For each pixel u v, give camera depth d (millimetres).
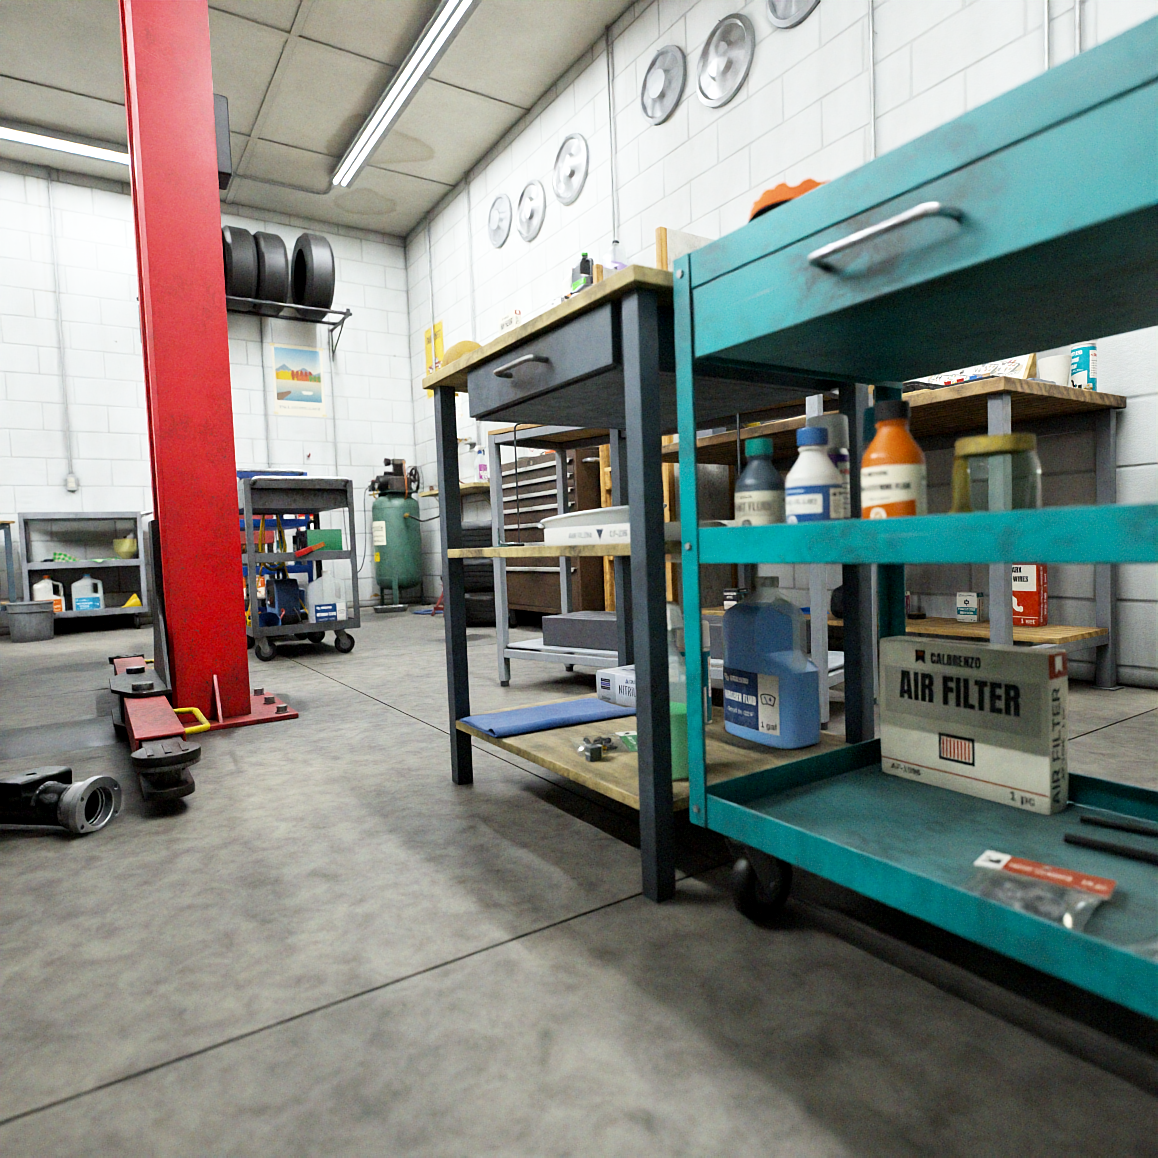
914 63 2774
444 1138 644
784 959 897
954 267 664
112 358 5783
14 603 4888
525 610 4821
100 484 5759
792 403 2272
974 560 668
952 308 789
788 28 3230
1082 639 2195
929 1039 746
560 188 4755
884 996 818
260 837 1350
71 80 4552
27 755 1986
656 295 1019
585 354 1103
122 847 1327
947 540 688
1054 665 969
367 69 4554
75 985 899
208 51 2229
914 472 790
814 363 1017
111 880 1191
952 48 2654
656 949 930
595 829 1328
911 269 698
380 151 5493
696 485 999
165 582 2208
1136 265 678
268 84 4663
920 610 2890
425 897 1092
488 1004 831
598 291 1043
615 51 4237
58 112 4870
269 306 5959
